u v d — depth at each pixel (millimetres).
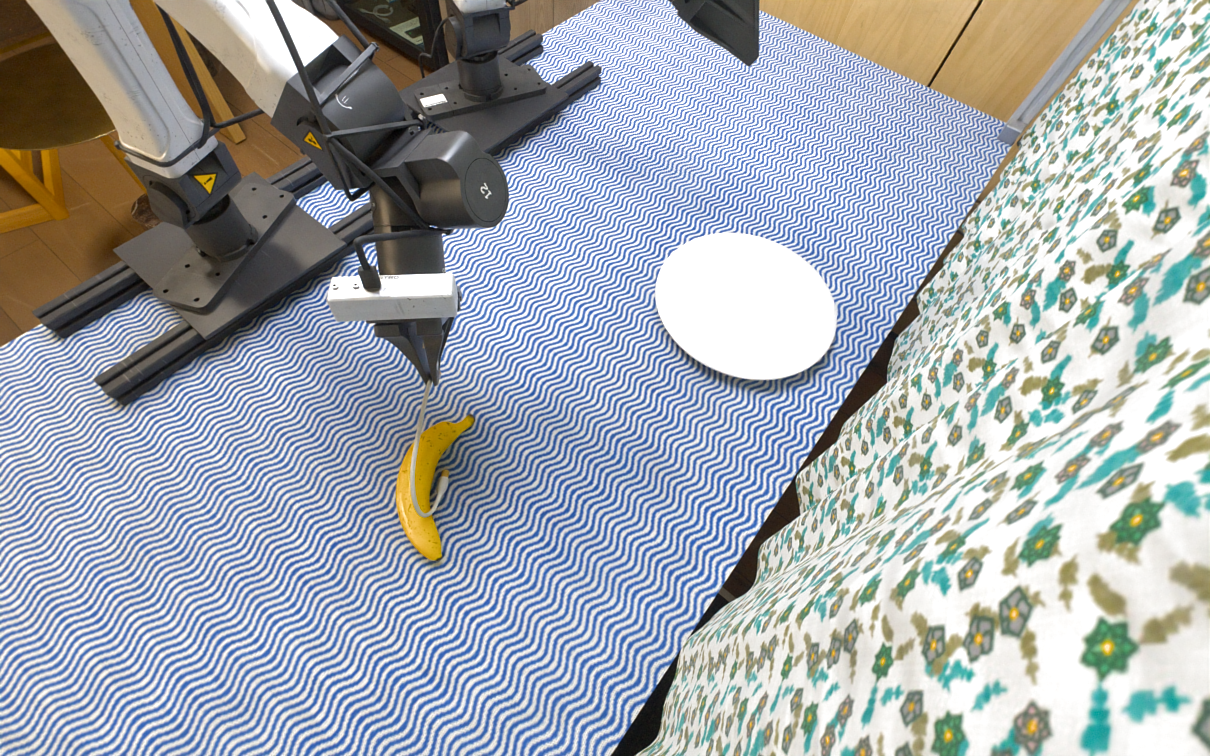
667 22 1083
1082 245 289
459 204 415
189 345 630
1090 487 149
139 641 501
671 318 700
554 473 606
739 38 476
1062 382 224
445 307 416
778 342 704
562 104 916
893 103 995
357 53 406
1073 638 126
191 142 539
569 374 670
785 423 655
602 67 993
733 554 575
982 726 137
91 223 1731
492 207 440
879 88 1016
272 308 690
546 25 1698
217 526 556
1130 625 114
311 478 586
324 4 2284
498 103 860
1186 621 104
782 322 720
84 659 492
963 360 368
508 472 603
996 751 130
